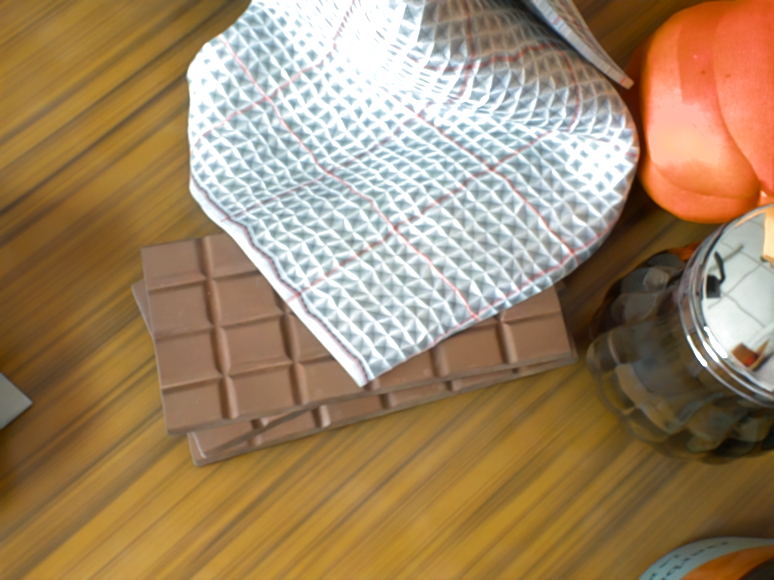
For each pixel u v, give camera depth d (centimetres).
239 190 38.6
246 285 36.2
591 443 37.5
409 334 34.3
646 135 35.9
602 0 42.6
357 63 38.9
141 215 40.0
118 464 37.3
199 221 39.9
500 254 35.5
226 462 37.3
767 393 26.2
